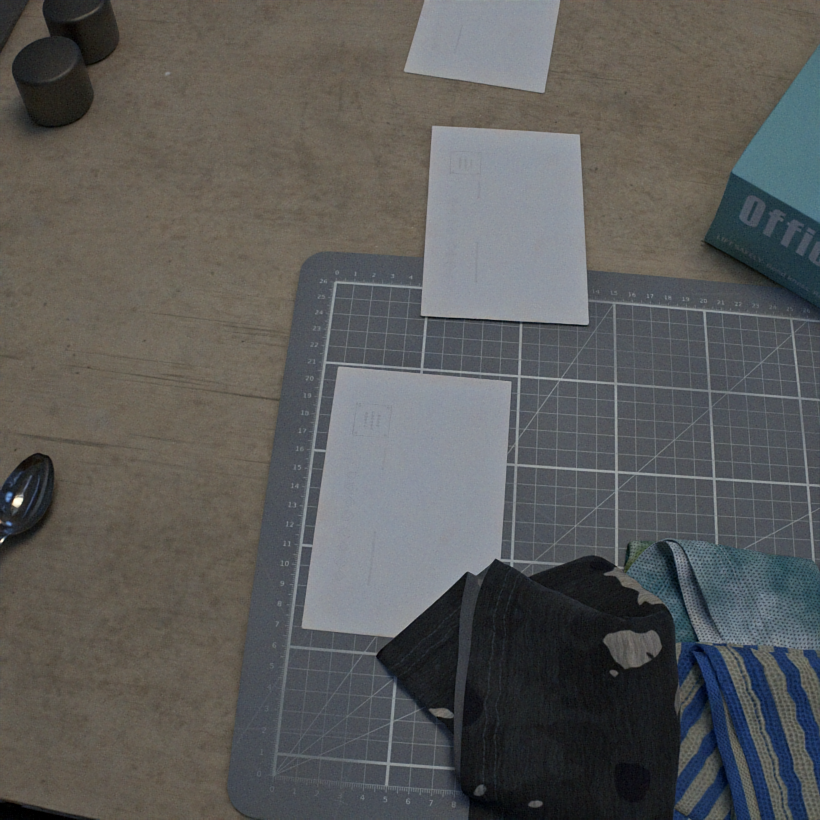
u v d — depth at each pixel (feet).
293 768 1.476
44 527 1.644
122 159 1.990
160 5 2.196
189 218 1.925
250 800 1.453
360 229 1.918
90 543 1.634
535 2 2.209
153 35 2.151
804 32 2.202
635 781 1.381
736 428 1.737
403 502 1.666
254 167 1.982
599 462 1.705
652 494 1.681
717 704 1.418
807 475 1.700
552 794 1.400
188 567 1.621
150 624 1.577
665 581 1.570
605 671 1.406
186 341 1.805
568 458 1.707
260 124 2.032
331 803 1.454
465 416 1.736
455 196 1.948
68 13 2.003
